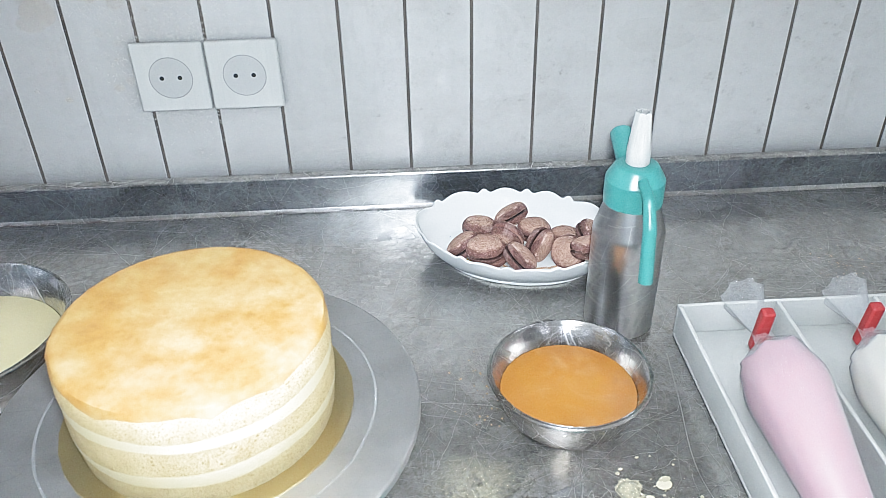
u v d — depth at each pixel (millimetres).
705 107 1024
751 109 1030
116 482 501
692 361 766
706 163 1039
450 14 938
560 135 1033
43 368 615
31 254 966
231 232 1000
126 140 998
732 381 758
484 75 982
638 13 952
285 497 509
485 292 889
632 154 728
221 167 1027
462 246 895
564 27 955
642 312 799
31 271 796
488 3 934
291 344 507
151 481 488
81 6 906
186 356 499
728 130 1044
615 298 787
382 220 1019
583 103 1010
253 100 971
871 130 1058
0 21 909
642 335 823
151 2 908
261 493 510
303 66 961
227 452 485
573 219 971
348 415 566
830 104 1033
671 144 1050
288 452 518
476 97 997
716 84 1008
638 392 701
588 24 955
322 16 930
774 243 961
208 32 931
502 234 912
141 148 1005
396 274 920
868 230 981
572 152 1047
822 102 1031
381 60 963
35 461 537
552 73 986
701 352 741
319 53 953
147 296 552
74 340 514
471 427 721
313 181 1017
